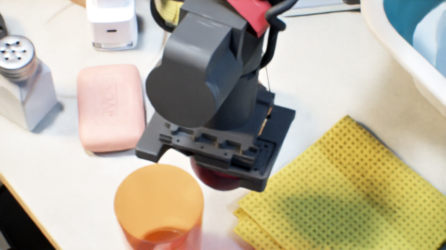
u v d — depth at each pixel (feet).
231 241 3.953
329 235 3.919
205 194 4.039
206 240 3.956
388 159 4.049
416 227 3.930
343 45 4.331
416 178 4.018
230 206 4.016
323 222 3.942
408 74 4.268
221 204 4.020
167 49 3.044
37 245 6.439
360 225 3.936
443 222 3.934
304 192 3.997
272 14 3.103
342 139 4.089
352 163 4.049
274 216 3.953
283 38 4.347
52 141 4.142
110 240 3.957
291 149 4.122
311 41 4.340
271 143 3.505
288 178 4.019
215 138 3.415
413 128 4.160
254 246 3.913
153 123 3.542
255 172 3.404
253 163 3.392
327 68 4.283
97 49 4.317
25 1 4.434
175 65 3.054
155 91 3.131
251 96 3.402
